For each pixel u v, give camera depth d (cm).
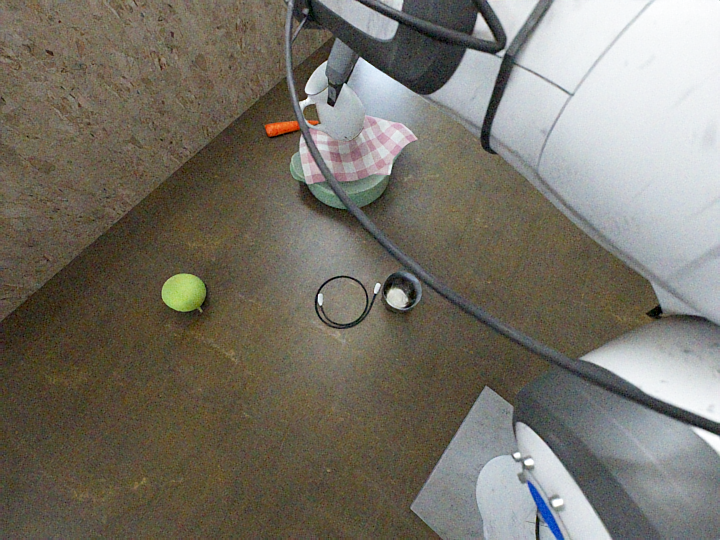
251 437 59.2
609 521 9.1
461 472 55.8
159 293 69.3
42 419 61.2
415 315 66.3
